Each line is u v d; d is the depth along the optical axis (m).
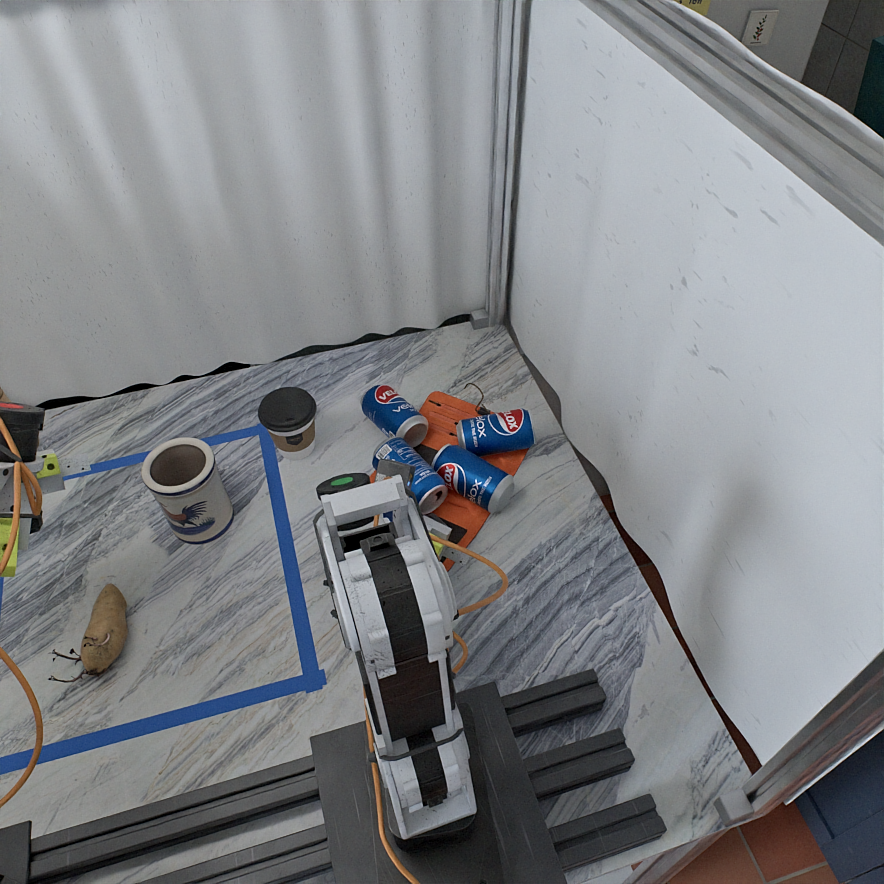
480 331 1.365
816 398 0.601
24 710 0.900
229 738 0.874
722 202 0.664
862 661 0.628
